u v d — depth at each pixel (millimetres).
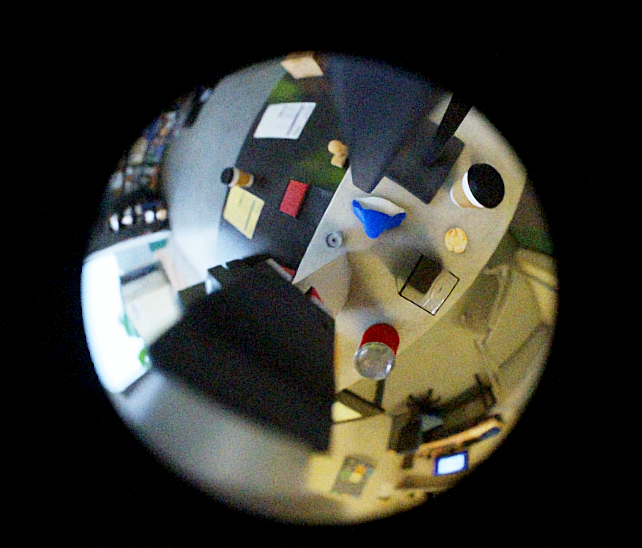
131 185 1735
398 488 706
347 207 270
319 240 320
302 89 203
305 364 52
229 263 500
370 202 237
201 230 2136
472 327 992
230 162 1388
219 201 1705
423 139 143
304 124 273
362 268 305
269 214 434
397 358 1477
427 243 232
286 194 373
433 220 212
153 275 4112
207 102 950
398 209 222
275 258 487
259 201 428
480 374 1037
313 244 329
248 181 390
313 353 63
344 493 687
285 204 386
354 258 304
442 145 93
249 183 404
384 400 1833
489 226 156
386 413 1954
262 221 454
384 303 312
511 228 511
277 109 262
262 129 313
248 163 388
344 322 372
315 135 282
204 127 1261
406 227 239
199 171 1681
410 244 248
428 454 962
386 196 232
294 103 240
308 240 417
